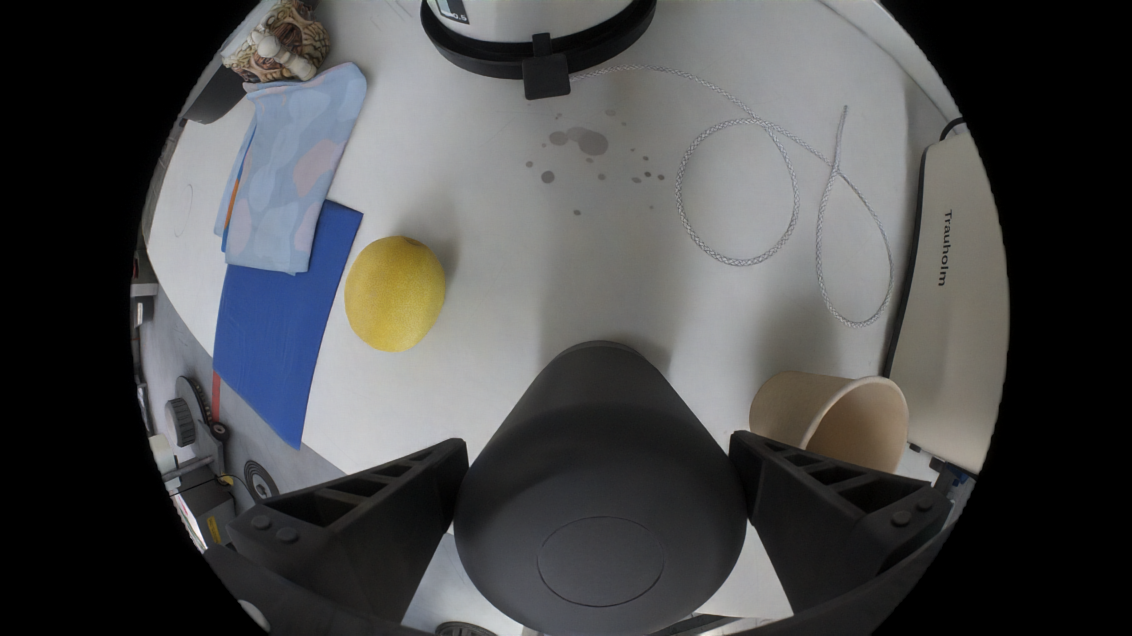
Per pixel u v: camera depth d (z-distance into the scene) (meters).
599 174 0.242
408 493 0.075
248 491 1.267
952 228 0.163
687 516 0.081
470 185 0.247
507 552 0.084
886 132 0.223
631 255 0.242
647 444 0.083
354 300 0.195
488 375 0.250
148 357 1.359
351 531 0.051
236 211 0.254
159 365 1.332
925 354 0.178
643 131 0.239
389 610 0.055
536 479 0.083
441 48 0.223
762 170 0.234
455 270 0.249
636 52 0.236
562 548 0.083
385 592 0.056
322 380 0.259
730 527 0.081
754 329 0.239
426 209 0.249
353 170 0.252
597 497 0.082
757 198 0.235
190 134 0.271
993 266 0.104
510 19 0.184
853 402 0.194
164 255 0.277
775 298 0.237
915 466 0.231
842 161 0.229
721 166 0.236
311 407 0.261
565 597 0.084
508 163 0.245
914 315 0.201
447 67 0.245
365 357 0.256
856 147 0.227
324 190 0.245
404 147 0.249
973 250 0.134
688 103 0.236
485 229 0.247
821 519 0.053
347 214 0.250
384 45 0.248
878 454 0.163
